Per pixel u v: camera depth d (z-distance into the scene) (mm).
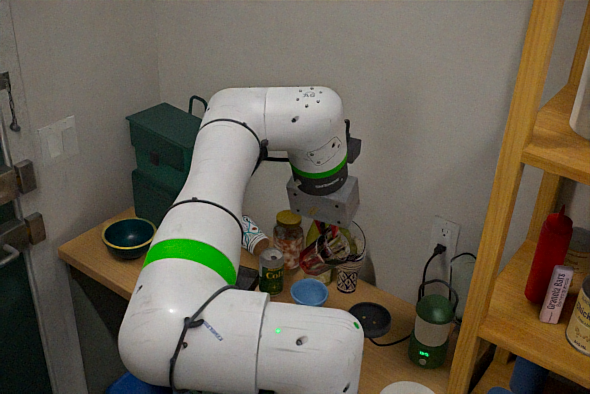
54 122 1810
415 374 1605
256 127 1091
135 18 1914
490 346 1710
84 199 1995
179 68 2003
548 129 1121
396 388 1547
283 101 1091
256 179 2002
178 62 1995
